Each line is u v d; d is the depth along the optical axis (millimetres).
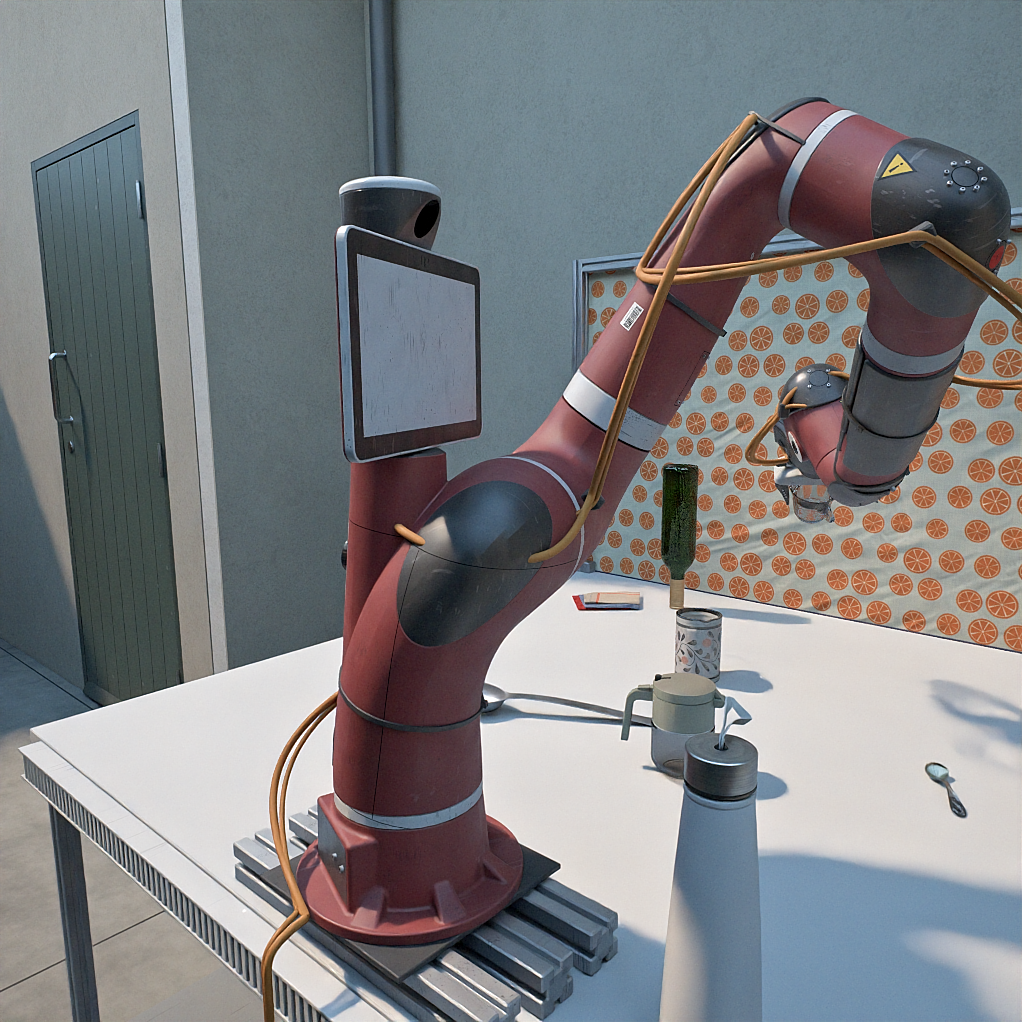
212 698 1298
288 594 2594
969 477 1496
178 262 2344
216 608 2468
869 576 1641
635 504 1994
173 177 2299
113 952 1828
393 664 646
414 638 636
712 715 1014
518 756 1095
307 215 2493
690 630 1329
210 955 1817
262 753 1109
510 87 2213
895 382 766
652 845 888
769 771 1050
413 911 695
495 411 2409
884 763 1070
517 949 671
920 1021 646
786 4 1700
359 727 676
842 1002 666
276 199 2412
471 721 695
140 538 2776
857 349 792
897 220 638
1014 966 705
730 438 1803
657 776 1039
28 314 3194
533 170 2198
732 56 1791
